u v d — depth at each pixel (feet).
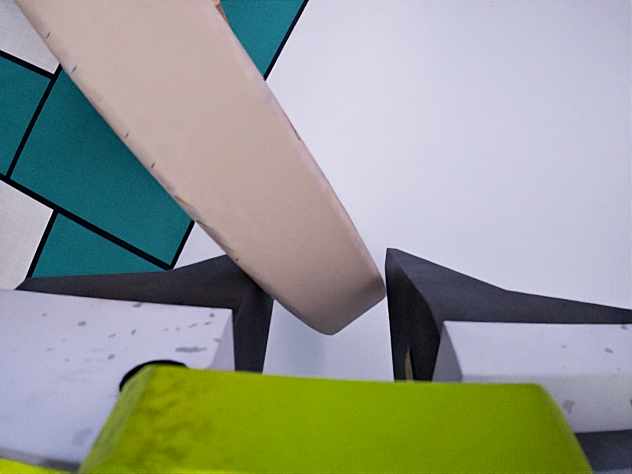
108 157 0.886
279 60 0.894
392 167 0.885
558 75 0.885
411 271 0.308
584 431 0.179
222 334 0.186
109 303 0.202
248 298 0.245
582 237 0.876
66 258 0.882
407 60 0.890
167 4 0.172
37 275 0.883
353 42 0.893
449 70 0.888
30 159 0.889
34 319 0.186
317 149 0.888
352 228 0.267
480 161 0.883
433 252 0.880
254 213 0.227
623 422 0.176
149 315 0.195
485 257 0.878
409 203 0.883
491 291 0.261
